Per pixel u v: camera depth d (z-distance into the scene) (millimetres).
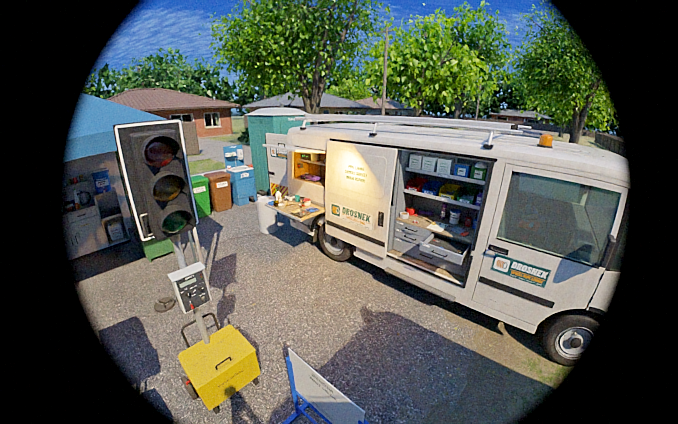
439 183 2975
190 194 1650
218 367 1698
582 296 1794
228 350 1848
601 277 1658
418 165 2846
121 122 2119
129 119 2198
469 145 2240
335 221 3489
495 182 2129
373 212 3001
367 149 2886
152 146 1279
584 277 1765
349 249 3577
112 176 4160
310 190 3755
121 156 1279
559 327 1981
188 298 1606
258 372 1962
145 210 1428
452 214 2863
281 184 4563
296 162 3988
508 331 2535
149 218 1384
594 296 1719
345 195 3235
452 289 2623
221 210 5617
